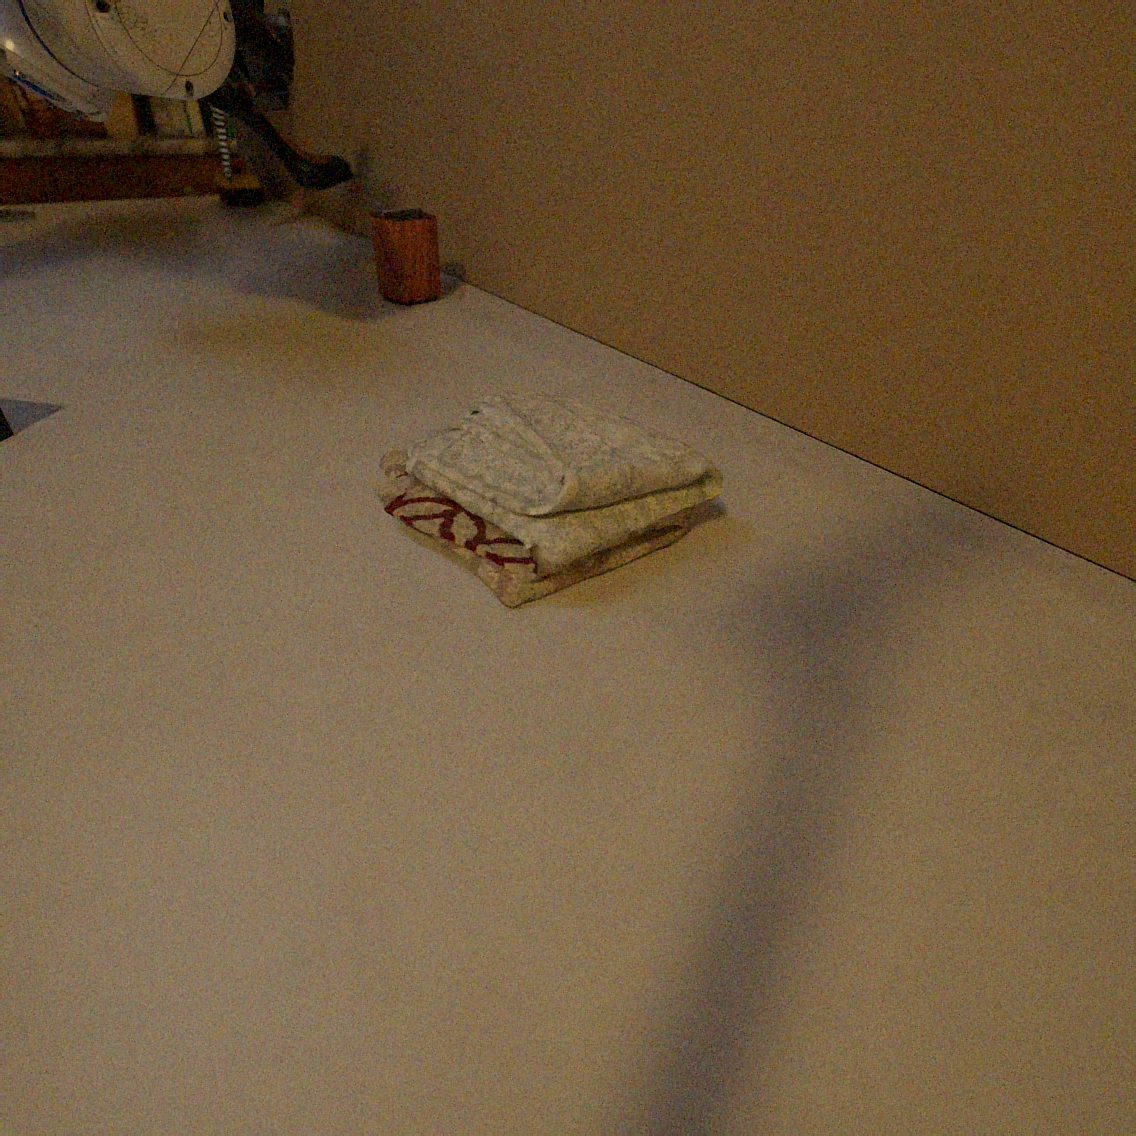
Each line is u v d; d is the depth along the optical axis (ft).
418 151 3.113
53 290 2.754
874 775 1.020
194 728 1.024
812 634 1.274
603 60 2.101
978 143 1.415
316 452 1.752
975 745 1.078
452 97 2.769
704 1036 0.731
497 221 2.827
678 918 0.832
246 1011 0.727
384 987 0.753
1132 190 1.254
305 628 1.215
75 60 1.575
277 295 2.859
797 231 1.799
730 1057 0.716
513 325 2.696
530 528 1.267
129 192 6.821
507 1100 0.677
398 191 3.388
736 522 1.583
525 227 2.696
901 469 1.807
